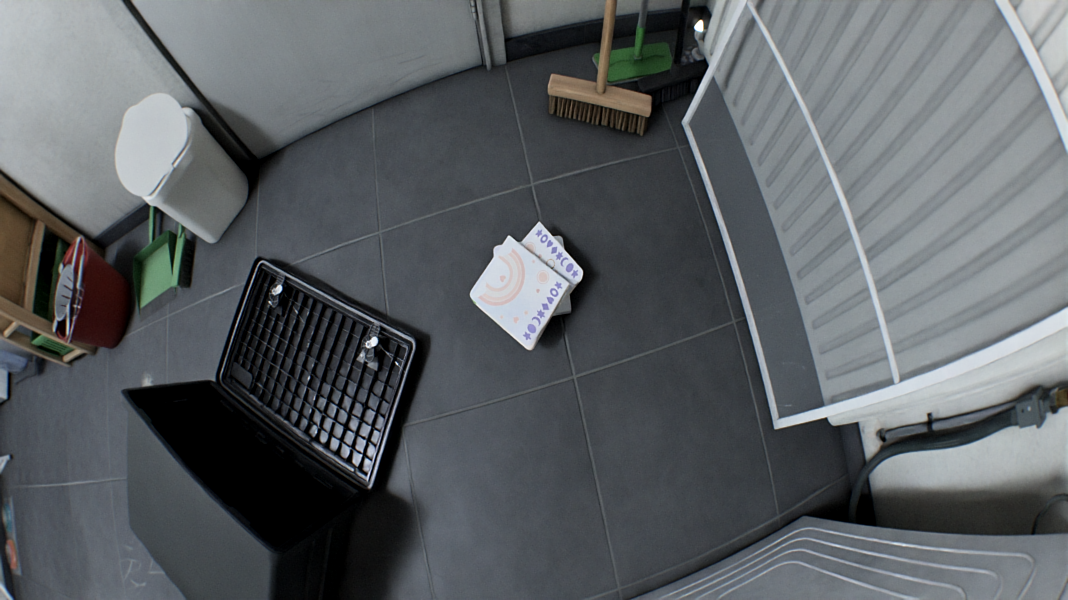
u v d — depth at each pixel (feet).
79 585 2.724
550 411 3.369
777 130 2.718
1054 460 0.951
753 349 3.429
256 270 3.645
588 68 4.208
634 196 3.818
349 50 3.481
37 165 2.324
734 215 3.475
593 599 2.975
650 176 3.866
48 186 2.633
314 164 4.043
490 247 3.734
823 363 2.604
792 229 2.764
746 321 3.493
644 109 3.716
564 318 3.556
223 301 3.697
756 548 2.842
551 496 3.199
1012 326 1.102
